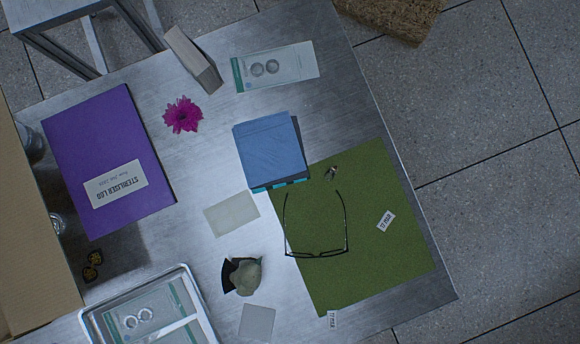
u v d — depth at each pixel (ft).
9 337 3.113
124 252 3.603
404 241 3.597
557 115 6.657
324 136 3.664
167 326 3.551
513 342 6.436
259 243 3.607
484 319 6.459
